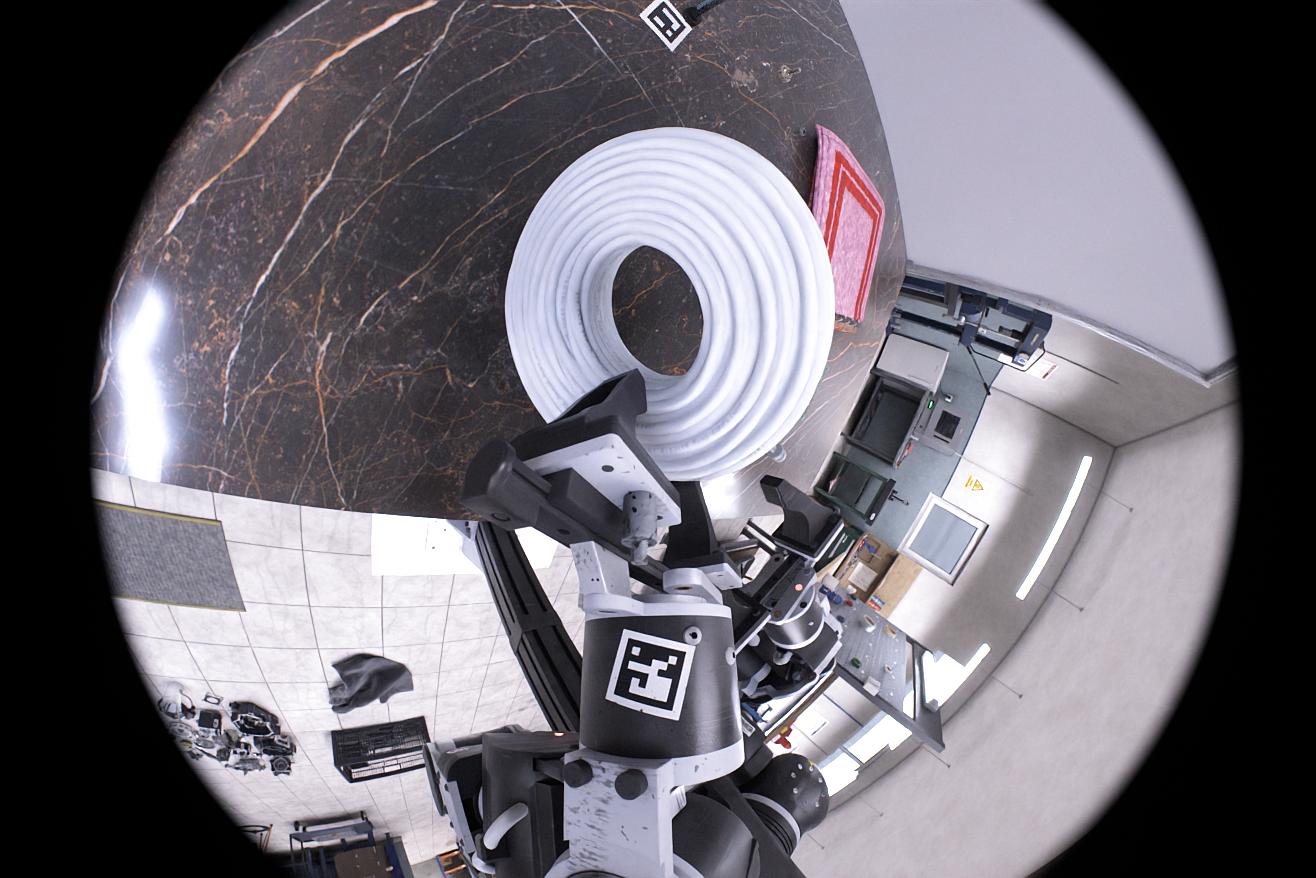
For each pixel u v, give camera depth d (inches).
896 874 36.66
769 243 3.54
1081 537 72.11
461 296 6.70
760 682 11.96
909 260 27.06
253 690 20.25
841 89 10.65
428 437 7.59
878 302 25.30
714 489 19.00
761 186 3.25
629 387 4.69
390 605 36.97
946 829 39.36
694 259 4.06
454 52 3.45
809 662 9.30
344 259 4.47
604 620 3.54
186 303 2.13
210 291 2.50
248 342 3.53
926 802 57.86
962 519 117.52
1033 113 6.31
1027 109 6.40
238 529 18.55
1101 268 10.07
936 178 15.73
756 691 10.88
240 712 16.74
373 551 17.99
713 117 8.15
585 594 3.16
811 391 4.31
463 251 6.22
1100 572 51.75
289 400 4.66
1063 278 13.89
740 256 3.83
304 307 4.25
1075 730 27.42
